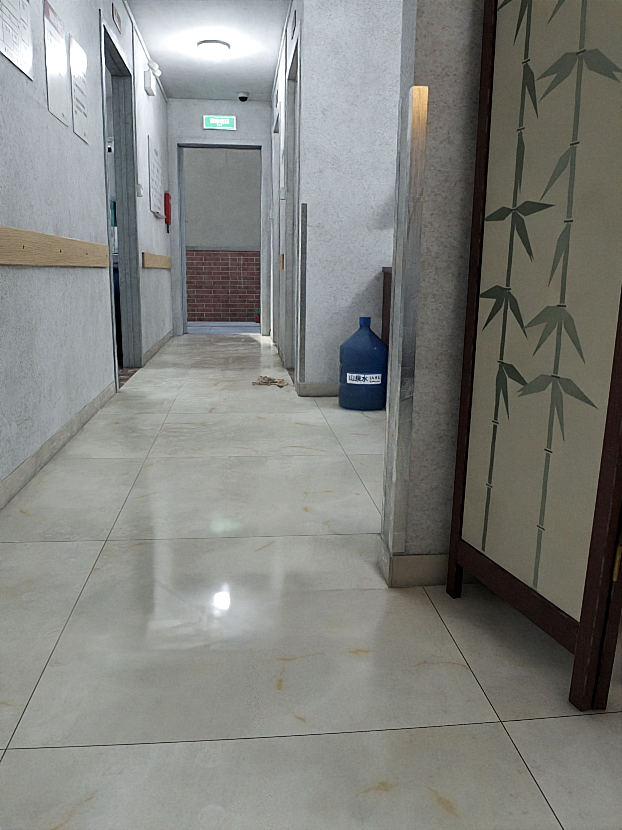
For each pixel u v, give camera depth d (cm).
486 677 117.0
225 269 902.6
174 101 661.1
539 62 108.3
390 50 340.5
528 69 111.0
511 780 92.5
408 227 132.9
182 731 102.0
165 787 90.5
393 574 150.2
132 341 474.4
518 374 119.8
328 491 216.4
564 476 109.6
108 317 363.2
